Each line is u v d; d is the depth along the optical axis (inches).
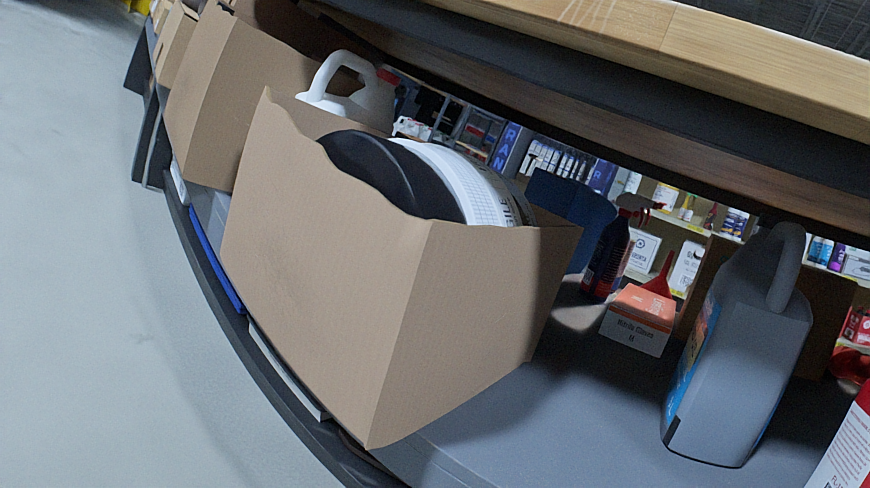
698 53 10.84
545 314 17.82
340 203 8.85
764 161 11.54
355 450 11.85
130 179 16.14
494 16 13.71
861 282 83.17
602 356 21.49
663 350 26.14
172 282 13.31
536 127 46.61
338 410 6.82
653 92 12.74
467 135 264.47
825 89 9.96
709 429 12.77
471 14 14.63
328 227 8.64
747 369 13.56
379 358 7.38
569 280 36.37
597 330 25.79
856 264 86.11
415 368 8.16
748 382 13.35
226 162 13.84
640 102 12.69
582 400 15.32
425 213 10.05
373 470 11.71
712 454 12.30
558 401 14.46
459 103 245.01
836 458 9.59
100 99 17.73
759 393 13.13
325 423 12.89
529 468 9.08
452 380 10.19
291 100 12.57
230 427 8.07
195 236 18.08
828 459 9.98
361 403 6.92
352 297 7.89
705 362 14.27
